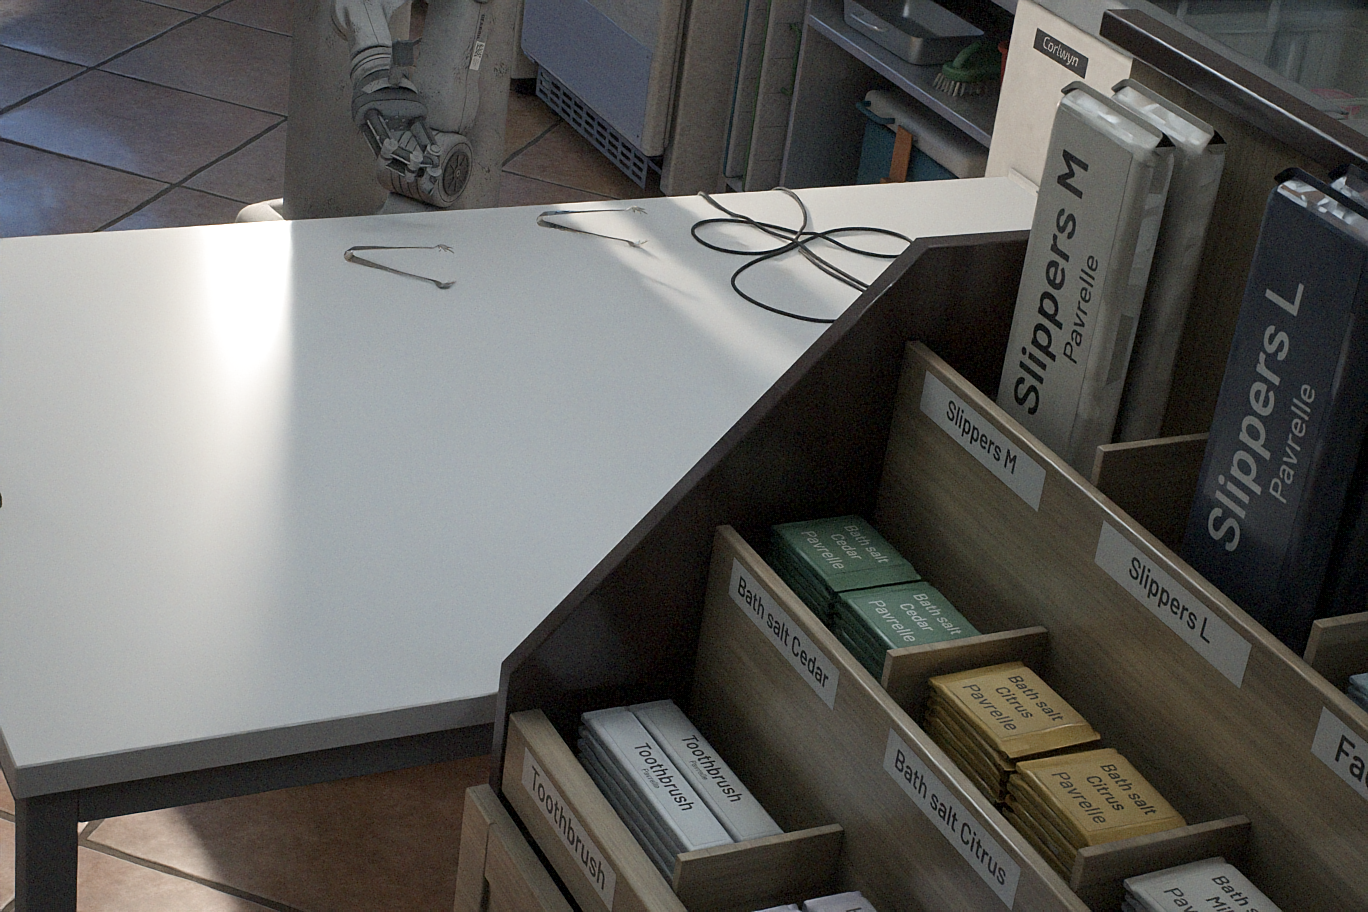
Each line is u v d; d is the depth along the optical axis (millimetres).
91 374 2233
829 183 4548
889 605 1652
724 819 1640
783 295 2594
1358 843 1365
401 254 2561
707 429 2294
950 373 1692
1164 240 1595
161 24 5395
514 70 5207
